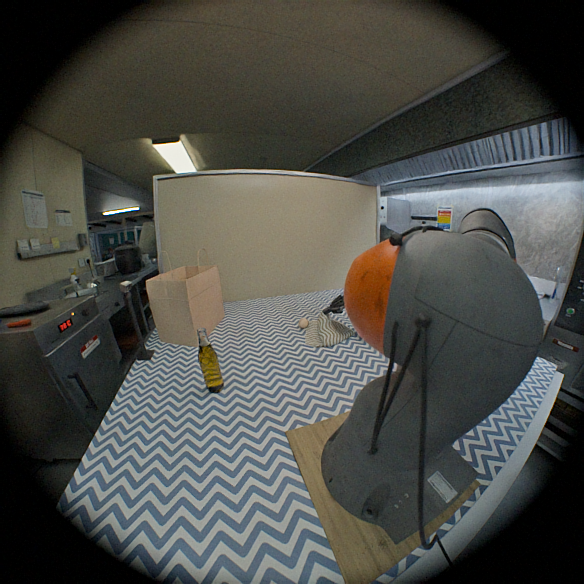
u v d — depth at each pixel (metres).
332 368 0.639
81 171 1.288
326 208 1.300
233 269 1.220
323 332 0.807
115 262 1.747
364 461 0.218
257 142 1.933
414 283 0.155
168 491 0.238
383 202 2.251
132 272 1.857
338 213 1.337
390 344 0.182
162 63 0.637
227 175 1.049
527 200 1.005
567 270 0.809
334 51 0.669
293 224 1.262
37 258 0.893
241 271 1.239
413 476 0.172
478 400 0.118
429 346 0.142
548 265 0.931
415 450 0.168
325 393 0.529
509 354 0.100
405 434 0.174
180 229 1.050
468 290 0.120
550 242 0.899
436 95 0.835
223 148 2.002
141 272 1.907
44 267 0.957
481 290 0.114
